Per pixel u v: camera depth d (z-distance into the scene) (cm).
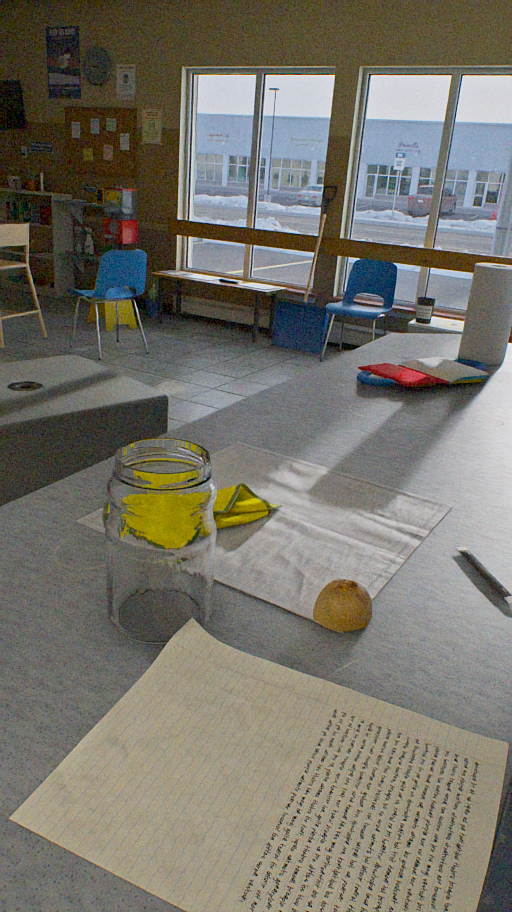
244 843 41.6
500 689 56.6
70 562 69.7
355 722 51.8
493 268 157.3
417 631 63.2
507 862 32.5
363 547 76.7
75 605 63.0
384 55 495.9
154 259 650.3
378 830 43.2
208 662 56.8
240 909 37.9
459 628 64.1
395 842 42.5
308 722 51.4
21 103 661.7
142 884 38.8
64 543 73.1
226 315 621.1
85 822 42.2
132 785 45.0
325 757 48.4
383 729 51.3
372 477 95.9
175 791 44.8
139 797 44.2
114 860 40.1
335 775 47.0
